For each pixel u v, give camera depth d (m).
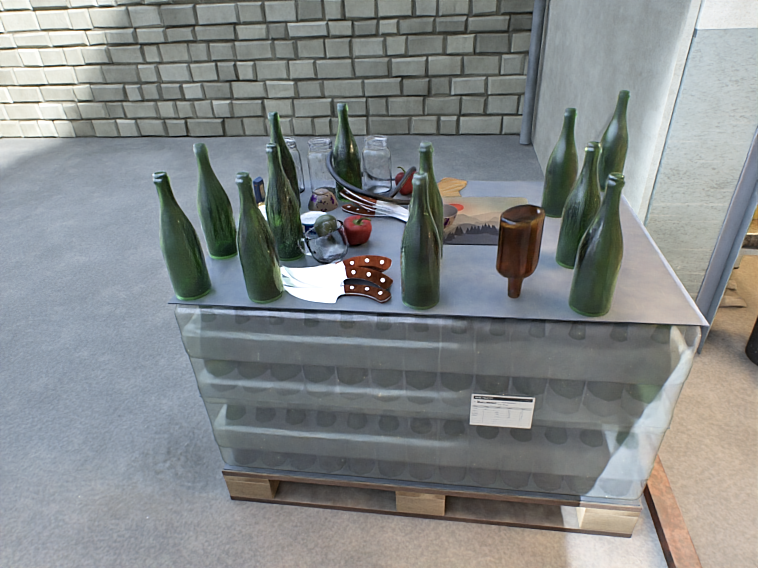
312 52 4.508
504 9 4.120
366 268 1.206
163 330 2.392
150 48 4.668
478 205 1.581
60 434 1.879
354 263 1.226
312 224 1.443
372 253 1.361
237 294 1.222
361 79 4.590
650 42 1.763
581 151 2.685
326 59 4.536
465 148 4.416
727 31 1.471
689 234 1.818
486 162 4.098
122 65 4.808
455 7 4.168
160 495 1.642
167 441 1.829
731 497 1.545
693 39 1.504
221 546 1.488
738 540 1.434
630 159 1.924
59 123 5.192
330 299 1.179
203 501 1.616
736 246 1.837
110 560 1.468
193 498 1.627
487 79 4.450
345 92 4.654
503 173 3.879
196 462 1.745
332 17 4.317
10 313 2.572
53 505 1.629
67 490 1.674
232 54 4.601
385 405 1.311
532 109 4.219
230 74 4.690
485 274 1.247
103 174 4.277
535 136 4.288
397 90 4.571
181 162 4.448
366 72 4.532
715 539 1.439
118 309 2.558
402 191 1.662
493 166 4.015
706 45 1.496
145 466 1.741
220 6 4.386
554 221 1.471
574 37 2.947
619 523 1.422
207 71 4.712
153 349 2.275
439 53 4.374
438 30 4.262
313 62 4.551
